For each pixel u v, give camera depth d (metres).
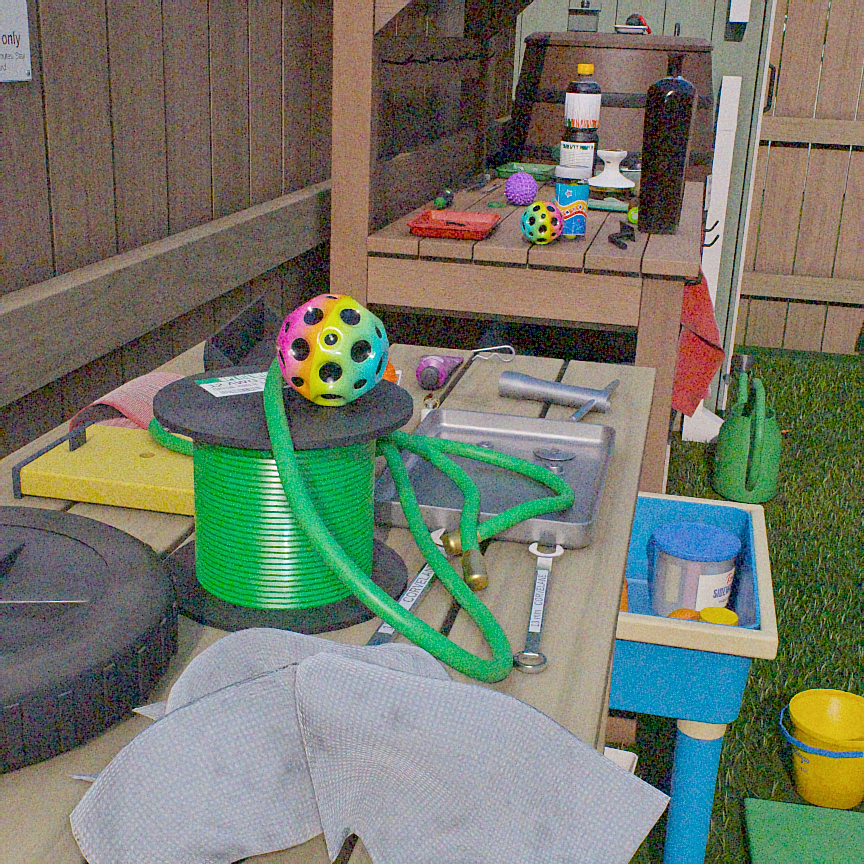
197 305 1.512
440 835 0.528
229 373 0.808
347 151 1.918
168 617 0.656
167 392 0.761
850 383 4.443
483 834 0.522
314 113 2.009
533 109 3.072
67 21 1.209
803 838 1.853
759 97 3.525
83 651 0.592
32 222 1.185
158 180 1.454
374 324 0.727
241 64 1.675
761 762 2.108
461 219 2.093
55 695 0.573
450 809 0.527
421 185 2.385
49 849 0.528
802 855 1.814
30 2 1.140
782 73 4.505
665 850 1.663
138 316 1.351
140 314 1.355
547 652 0.715
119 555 0.697
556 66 3.002
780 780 2.059
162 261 1.397
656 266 1.847
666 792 1.969
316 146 2.038
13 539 0.729
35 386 1.149
